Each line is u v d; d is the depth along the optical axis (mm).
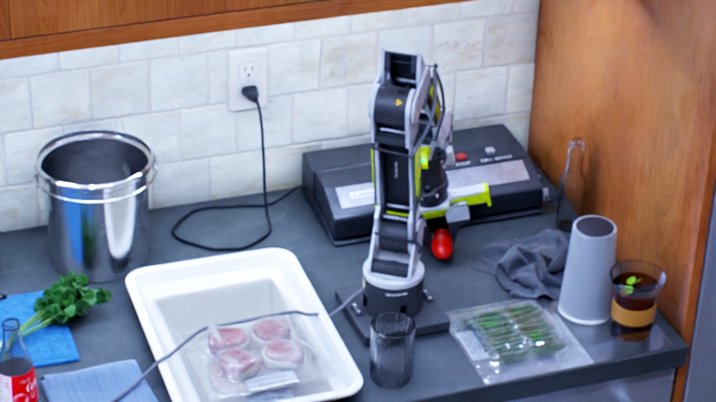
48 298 2770
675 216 2766
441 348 2757
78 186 2774
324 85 3078
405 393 2655
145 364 2697
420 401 2648
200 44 2958
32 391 2455
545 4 3120
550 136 3184
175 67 2964
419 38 3095
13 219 3002
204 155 3066
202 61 2975
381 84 2593
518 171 3096
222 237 3012
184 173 3071
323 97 3089
